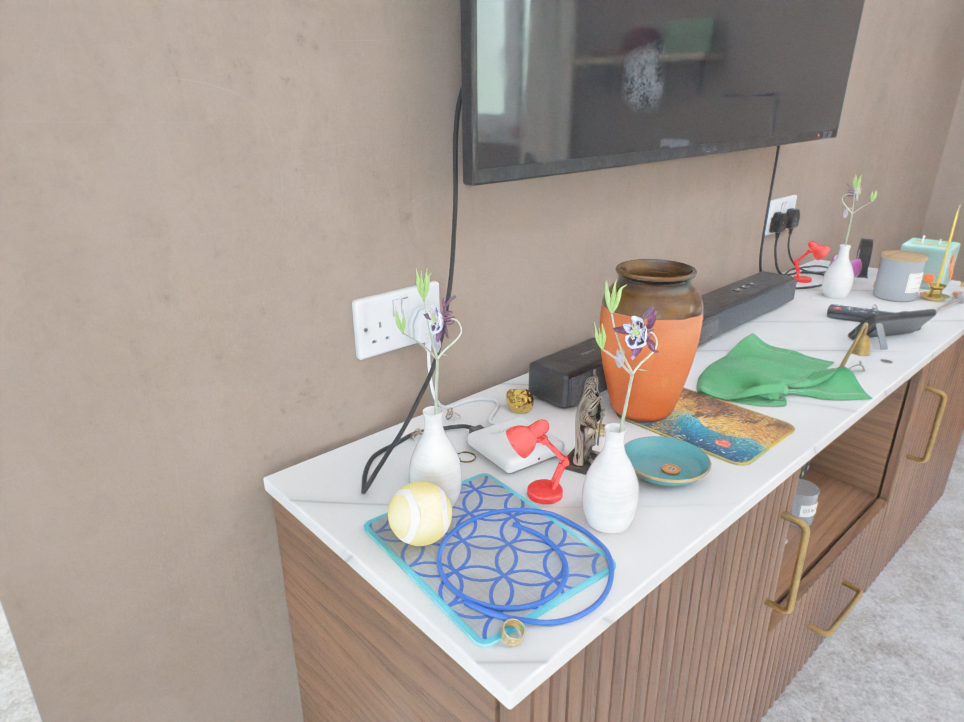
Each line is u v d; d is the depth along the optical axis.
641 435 0.926
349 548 0.701
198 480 0.801
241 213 0.745
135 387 0.720
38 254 0.627
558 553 0.680
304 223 0.801
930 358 1.212
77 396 0.684
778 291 1.411
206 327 0.755
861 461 1.365
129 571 0.775
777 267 1.681
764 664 1.053
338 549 0.714
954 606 1.618
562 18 0.834
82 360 0.678
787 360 1.170
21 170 0.601
